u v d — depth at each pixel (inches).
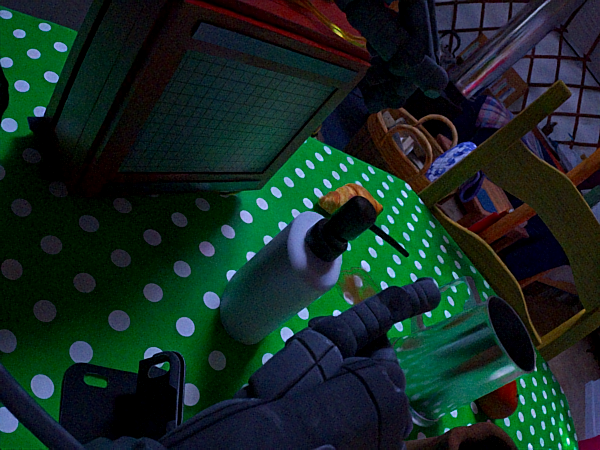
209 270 16.34
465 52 186.18
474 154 32.12
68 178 13.29
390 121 73.87
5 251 11.77
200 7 9.46
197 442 4.88
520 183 32.29
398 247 13.45
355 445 5.41
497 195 96.58
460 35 195.16
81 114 12.34
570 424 29.87
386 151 66.95
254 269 14.67
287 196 22.40
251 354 15.43
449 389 17.52
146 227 15.60
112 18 10.84
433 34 8.78
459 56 186.65
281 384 5.51
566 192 31.30
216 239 17.46
